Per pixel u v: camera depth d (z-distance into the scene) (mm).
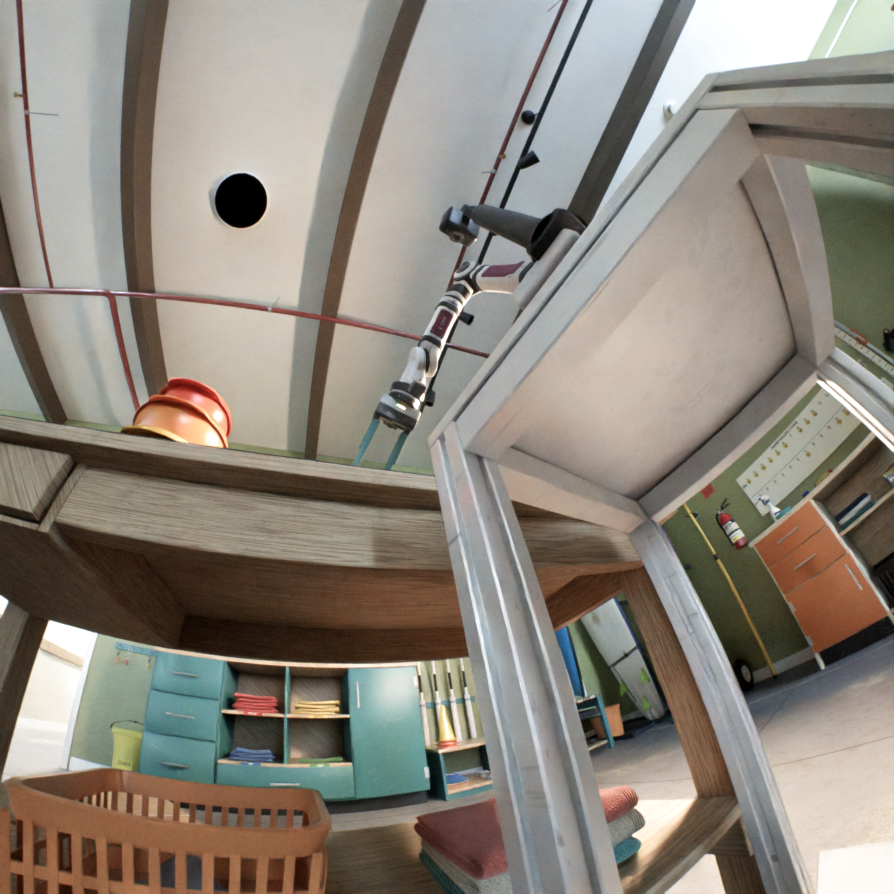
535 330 216
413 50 1162
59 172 1077
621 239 159
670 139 127
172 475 328
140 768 916
